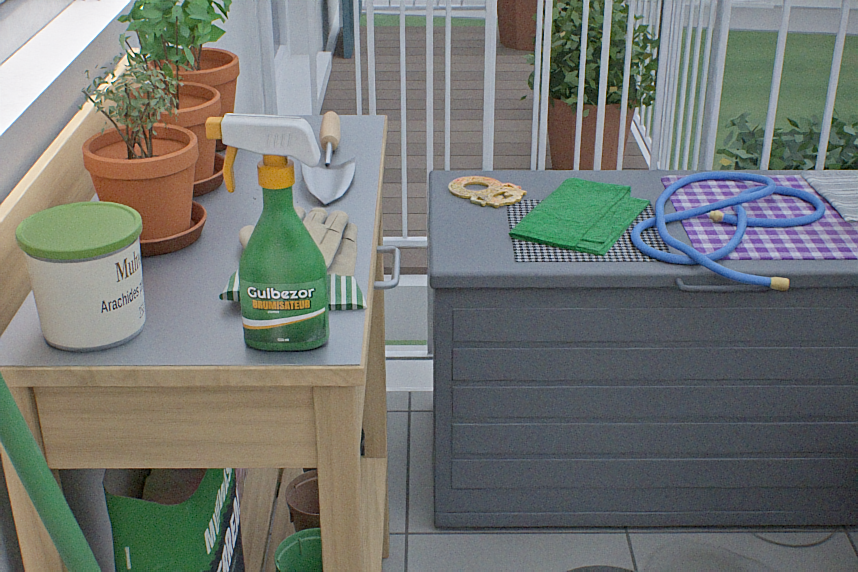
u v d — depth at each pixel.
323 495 1.145
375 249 1.305
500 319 1.886
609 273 1.839
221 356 1.082
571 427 1.984
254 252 1.049
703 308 1.881
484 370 1.931
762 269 1.846
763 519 2.081
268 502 1.822
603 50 2.159
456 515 2.072
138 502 1.257
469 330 1.895
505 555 2.035
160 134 1.323
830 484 2.044
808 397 1.960
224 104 1.552
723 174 2.172
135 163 1.217
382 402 1.878
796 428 1.989
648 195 2.118
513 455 2.013
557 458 2.017
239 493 1.803
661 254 1.864
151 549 1.287
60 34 1.535
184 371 1.067
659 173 2.216
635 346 1.915
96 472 1.525
